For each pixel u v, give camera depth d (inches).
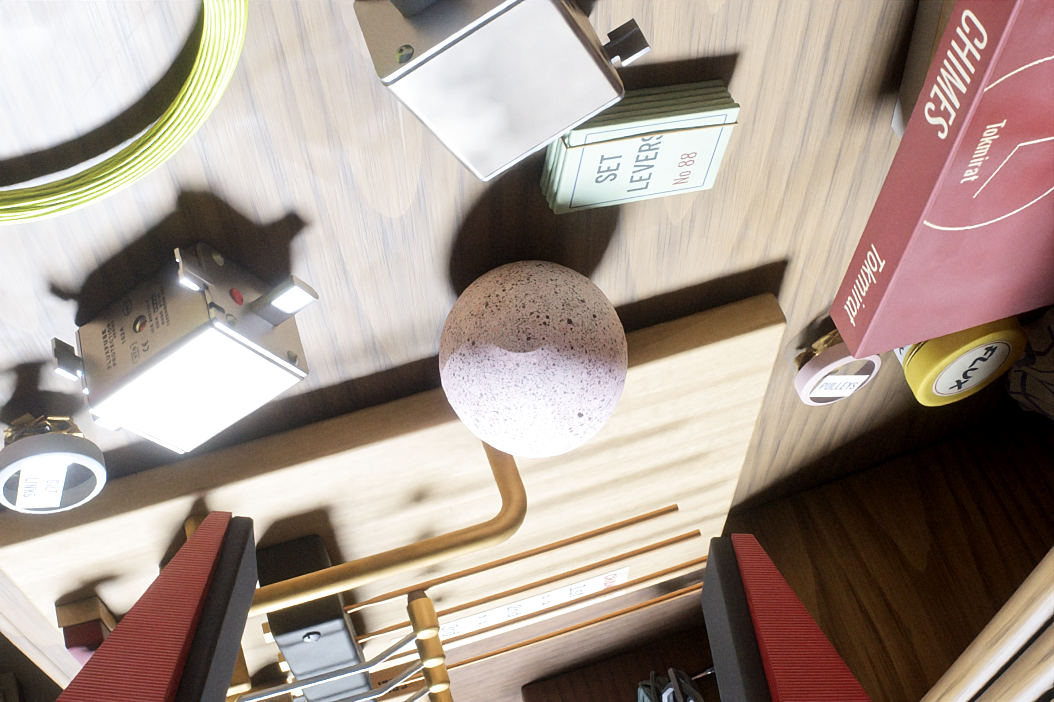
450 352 14.97
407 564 16.62
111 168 11.85
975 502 25.46
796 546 25.09
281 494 17.24
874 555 24.91
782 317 18.01
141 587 18.20
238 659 17.04
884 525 25.26
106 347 13.69
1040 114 12.29
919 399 20.92
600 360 14.74
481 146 12.20
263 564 18.16
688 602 31.91
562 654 32.04
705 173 14.89
